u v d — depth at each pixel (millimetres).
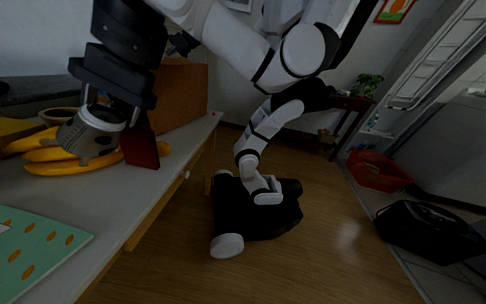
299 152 2169
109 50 285
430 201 1795
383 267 1147
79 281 291
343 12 309
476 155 1499
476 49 1585
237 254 985
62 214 368
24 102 614
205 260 968
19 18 1075
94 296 823
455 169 1579
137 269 902
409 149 1952
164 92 609
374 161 2146
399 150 2054
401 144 2155
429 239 1300
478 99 1595
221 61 1970
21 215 352
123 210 386
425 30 1580
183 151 598
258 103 2161
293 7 469
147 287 854
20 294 277
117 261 921
